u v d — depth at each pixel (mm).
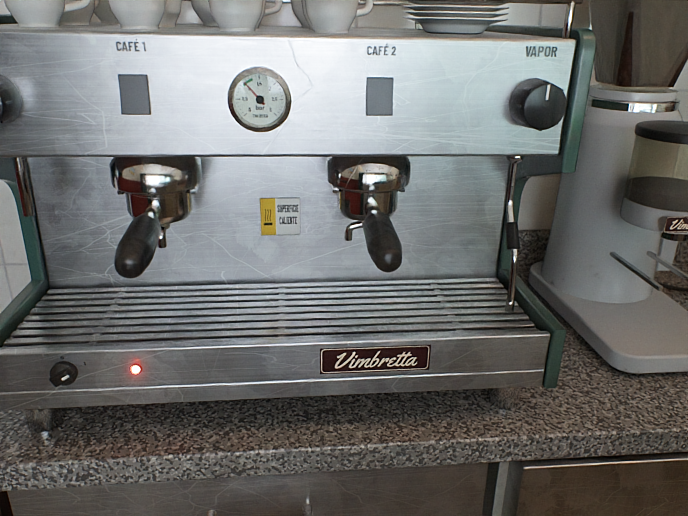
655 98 829
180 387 630
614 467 697
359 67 568
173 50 545
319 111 579
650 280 794
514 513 714
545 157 658
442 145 605
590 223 895
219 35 545
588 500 712
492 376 666
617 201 868
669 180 825
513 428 687
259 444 653
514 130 607
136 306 708
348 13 605
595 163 869
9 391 611
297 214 754
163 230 655
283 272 783
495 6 636
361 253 784
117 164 605
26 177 613
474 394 747
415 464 672
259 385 639
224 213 744
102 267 754
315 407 716
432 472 700
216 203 738
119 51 541
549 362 663
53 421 667
